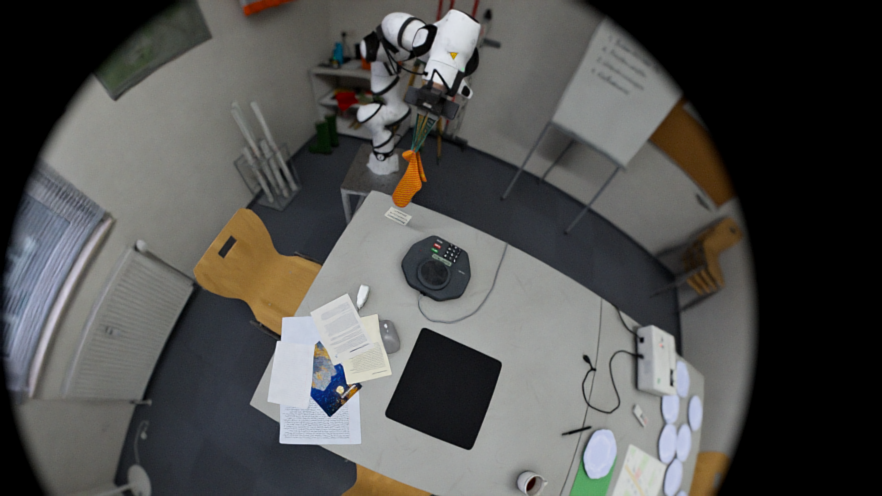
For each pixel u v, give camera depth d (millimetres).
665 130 785
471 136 1909
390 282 810
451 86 361
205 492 1175
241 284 972
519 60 1053
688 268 1252
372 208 903
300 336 751
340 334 750
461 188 1892
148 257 1094
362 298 756
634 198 1438
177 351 1454
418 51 347
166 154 895
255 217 900
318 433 668
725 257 988
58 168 396
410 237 863
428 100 356
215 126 1082
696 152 703
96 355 817
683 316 1484
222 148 1234
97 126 468
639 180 1271
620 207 1619
